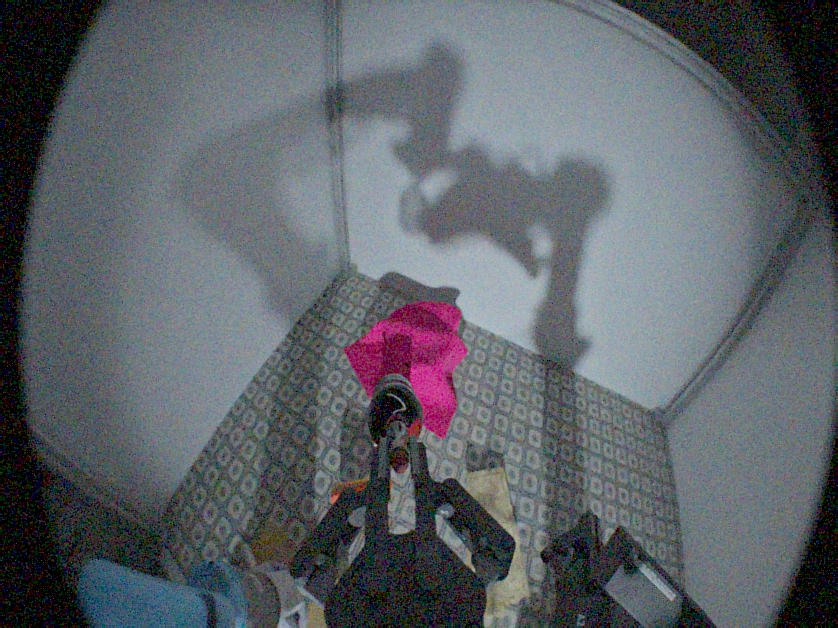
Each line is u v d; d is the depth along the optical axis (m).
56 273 0.110
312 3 0.374
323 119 0.560
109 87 0.118
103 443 0.198
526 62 0.386
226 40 0.256
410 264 0.773
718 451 0.381
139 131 0.184
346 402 0.582
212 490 0.391
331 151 0.628
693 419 0.504
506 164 0.514
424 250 0.726
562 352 0.710
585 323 0.629
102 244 0.174
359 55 0.485
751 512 0.233
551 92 0.397
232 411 0.507
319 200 0.656
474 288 0.726
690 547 0.367
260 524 0.385
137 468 0.266
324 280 0.791
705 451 0.426
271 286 0.571
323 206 0.680
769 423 0.246
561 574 0.174
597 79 0.344
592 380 0.713
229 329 0.469
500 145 0.497
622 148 0.386
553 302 0.641
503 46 0.385
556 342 0.702
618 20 0.255
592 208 0.478
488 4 0.349
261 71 0.348
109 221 0.178
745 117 0.198
